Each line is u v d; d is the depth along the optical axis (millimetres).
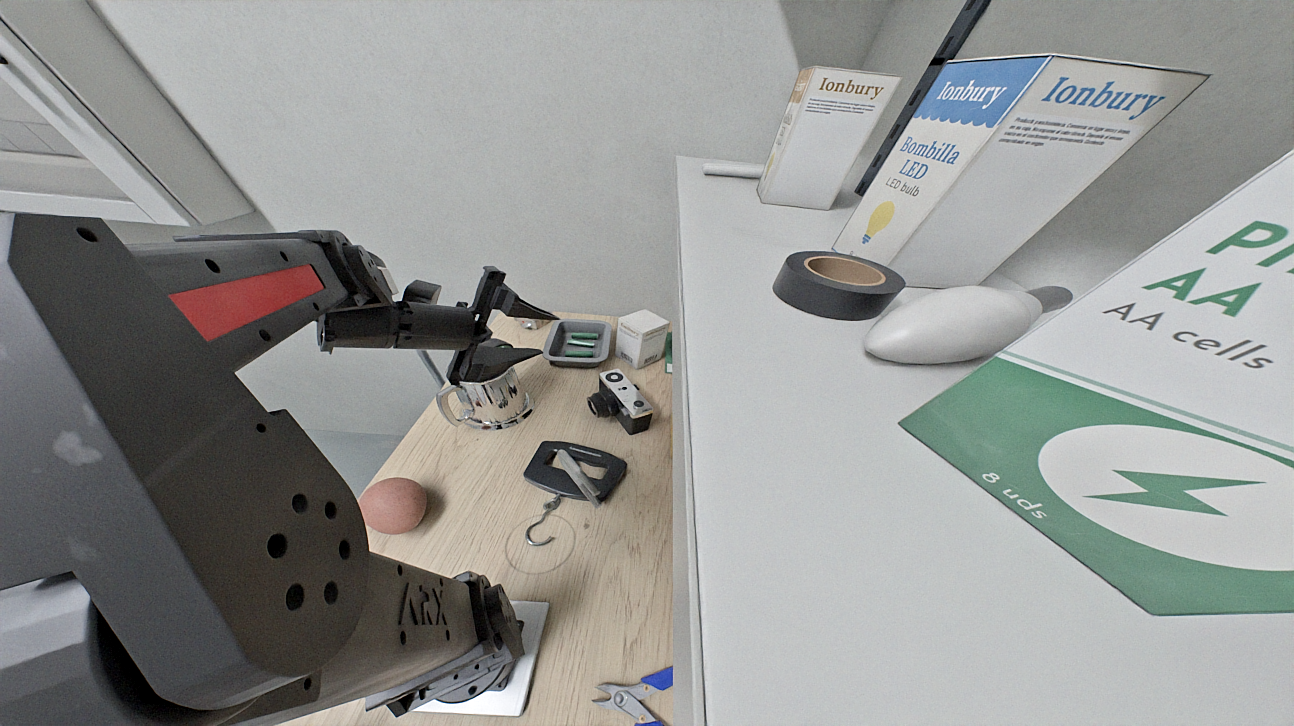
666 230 640
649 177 567
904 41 371
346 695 141
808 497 90
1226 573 64
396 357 980
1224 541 63
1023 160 148
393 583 146
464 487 440
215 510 60
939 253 184
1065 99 131
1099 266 185
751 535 81
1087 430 74
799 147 291
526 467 452
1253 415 57
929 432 104
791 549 79
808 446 103
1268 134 139
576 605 352
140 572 51
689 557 75
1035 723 59
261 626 61
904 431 111
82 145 463
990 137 141
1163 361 63
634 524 421
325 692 113
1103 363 70
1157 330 63
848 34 425
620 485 460
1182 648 70
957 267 192
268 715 73
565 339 698
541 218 631
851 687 61
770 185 318
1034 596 75
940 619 70
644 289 752
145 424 54
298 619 69
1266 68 142
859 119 272
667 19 420
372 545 379
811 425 110
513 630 262
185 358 66
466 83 478
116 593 50
